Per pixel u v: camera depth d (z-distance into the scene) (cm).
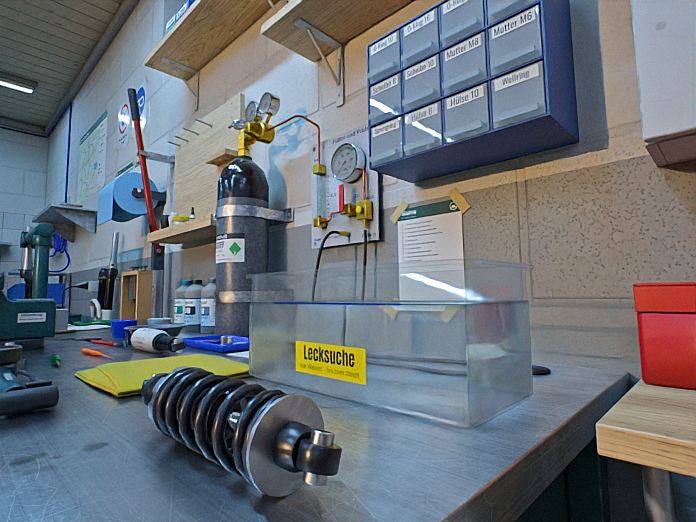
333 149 97.4
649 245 54.3
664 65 43.8
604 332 57.4
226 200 104.1
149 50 201.1
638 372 54.3
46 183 388.9
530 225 65.5
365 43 94.5
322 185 99.5
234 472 23.7
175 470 25.6
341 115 98.9
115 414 38.1
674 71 43.2
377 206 86.4
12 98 334.2
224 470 25.5
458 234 74.2
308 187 106.3
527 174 66.3
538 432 31.7
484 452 27.8
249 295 101.9
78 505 21.5
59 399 44.1
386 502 21.4
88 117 283.7
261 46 126.8
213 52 145.9
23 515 20.6
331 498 21.9
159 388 30.4
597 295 58.2
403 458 27.0
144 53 206.3
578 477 53.2
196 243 151.3
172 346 72.2
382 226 87.6
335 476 24.5
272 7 114.3
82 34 254.3
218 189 106.8
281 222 112.5
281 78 118.0
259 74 126.7
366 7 86.7
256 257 104.2
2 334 85.7
